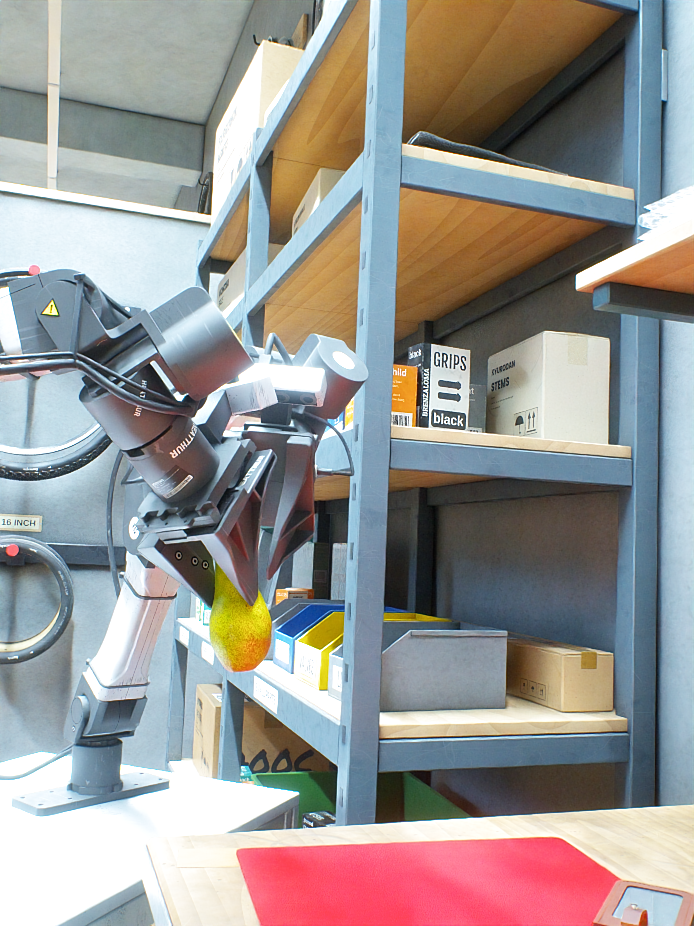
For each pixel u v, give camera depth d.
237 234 2.489
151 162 5.960
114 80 5.554
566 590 1.502
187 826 1.048
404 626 1.385
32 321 0.643
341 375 0.833
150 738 3.162
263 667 1.610
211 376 0.651
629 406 1.290
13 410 3.098
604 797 1.363
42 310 0.637
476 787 1.753
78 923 0.795
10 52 5.282
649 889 0.746
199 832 1.028
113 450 3.196
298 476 0.784
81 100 5.825
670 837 0.912
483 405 1.448
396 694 1.224
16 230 3.146
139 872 0.896
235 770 1.826
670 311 1.002
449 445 1.181
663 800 1.236
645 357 1.288
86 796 1.117
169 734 2.545
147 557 0.718
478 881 0.758
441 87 1.657
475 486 1.783
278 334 2.236
